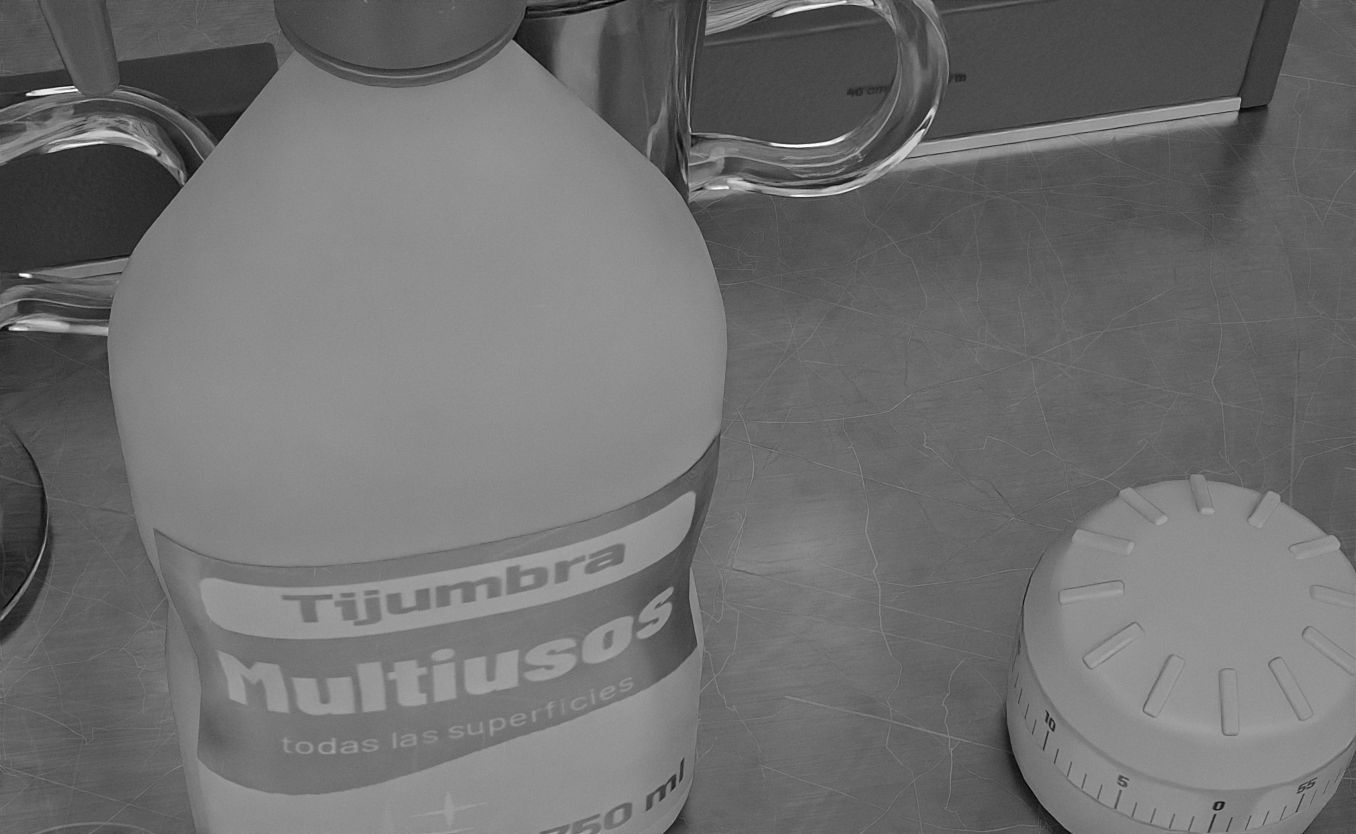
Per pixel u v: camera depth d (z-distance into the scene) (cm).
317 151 38.9
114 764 54.9
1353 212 64.5
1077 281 63.0
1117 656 51.2
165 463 42.0
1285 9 63.9
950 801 54.9
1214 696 50.7
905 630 57.3
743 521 58.8
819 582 57.9
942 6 61.7
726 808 54.7
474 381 41.1
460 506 42.7
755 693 56.3
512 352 41.0
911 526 58.9
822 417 60.5
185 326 40.9
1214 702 50.7
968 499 59.3
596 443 42.5
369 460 41.5
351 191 38.9
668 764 51.5
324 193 39.0
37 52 66.3
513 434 41.9
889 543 58.6
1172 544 52.4
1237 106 66.2
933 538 58.7
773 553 58.3
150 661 56.3
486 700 47.5
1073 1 62.3
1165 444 60.3
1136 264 63.4
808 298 62.5
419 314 40.2
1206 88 65.6
